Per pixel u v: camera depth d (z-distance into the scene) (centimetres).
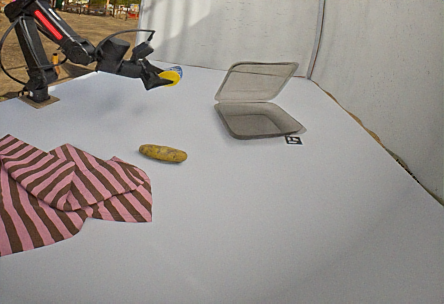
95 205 14.6
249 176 22.7
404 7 31.9
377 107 30.3
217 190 19.6
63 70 233.7
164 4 126.7
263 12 104.6
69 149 30.8
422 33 24.1
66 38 49.8
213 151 33.4
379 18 43.4
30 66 51.1
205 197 17.9
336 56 67.1
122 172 23.8
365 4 52.4
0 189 13.9
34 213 10.3
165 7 126.2
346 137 28.6
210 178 23.5
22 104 47.4
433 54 18.6
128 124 45.6
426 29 22.8
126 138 38.5
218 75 96.7
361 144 23.2
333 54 69.5
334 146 26.3
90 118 46.6
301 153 27.3
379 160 14.8
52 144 31.7
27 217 9.3
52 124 40.2
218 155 31.6
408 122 16.8
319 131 35.4
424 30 23.5
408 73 25.2
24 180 17.2
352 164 17.3
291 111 51.2
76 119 44.9
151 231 10.0
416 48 25.1
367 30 48.4
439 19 18.9
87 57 47.1
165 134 41.4
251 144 35.0
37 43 54.2
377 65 39.4
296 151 28.6
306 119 44.0
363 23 52.3
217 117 51.2
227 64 107.7
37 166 22.8
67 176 20.6
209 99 65.6
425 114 13.9
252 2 107.1
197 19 118.0
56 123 41.1
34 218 9.4
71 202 14.3
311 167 21.1
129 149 33.9
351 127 32.7
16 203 11.7
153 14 127.5
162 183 22.5
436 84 15.0
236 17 110.0
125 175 23.2
